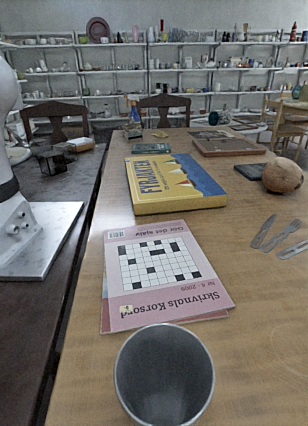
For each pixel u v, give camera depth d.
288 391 0.302
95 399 0.299
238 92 4.547
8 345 0.371
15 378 0.330
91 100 4.711
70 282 0.499
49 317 0.414
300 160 3.341
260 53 4.585
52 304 0.437
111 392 0.306
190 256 0.517
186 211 0.695
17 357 0.355
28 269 0.495
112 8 4.033
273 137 2.966
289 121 3.576
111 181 0.890
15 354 0.359
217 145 1.206
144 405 0.236
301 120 3.527
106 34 4.090
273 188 0.757
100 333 0.373
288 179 0.718
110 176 0.932
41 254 0.535
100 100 4.727
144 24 4.186
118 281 0.459
